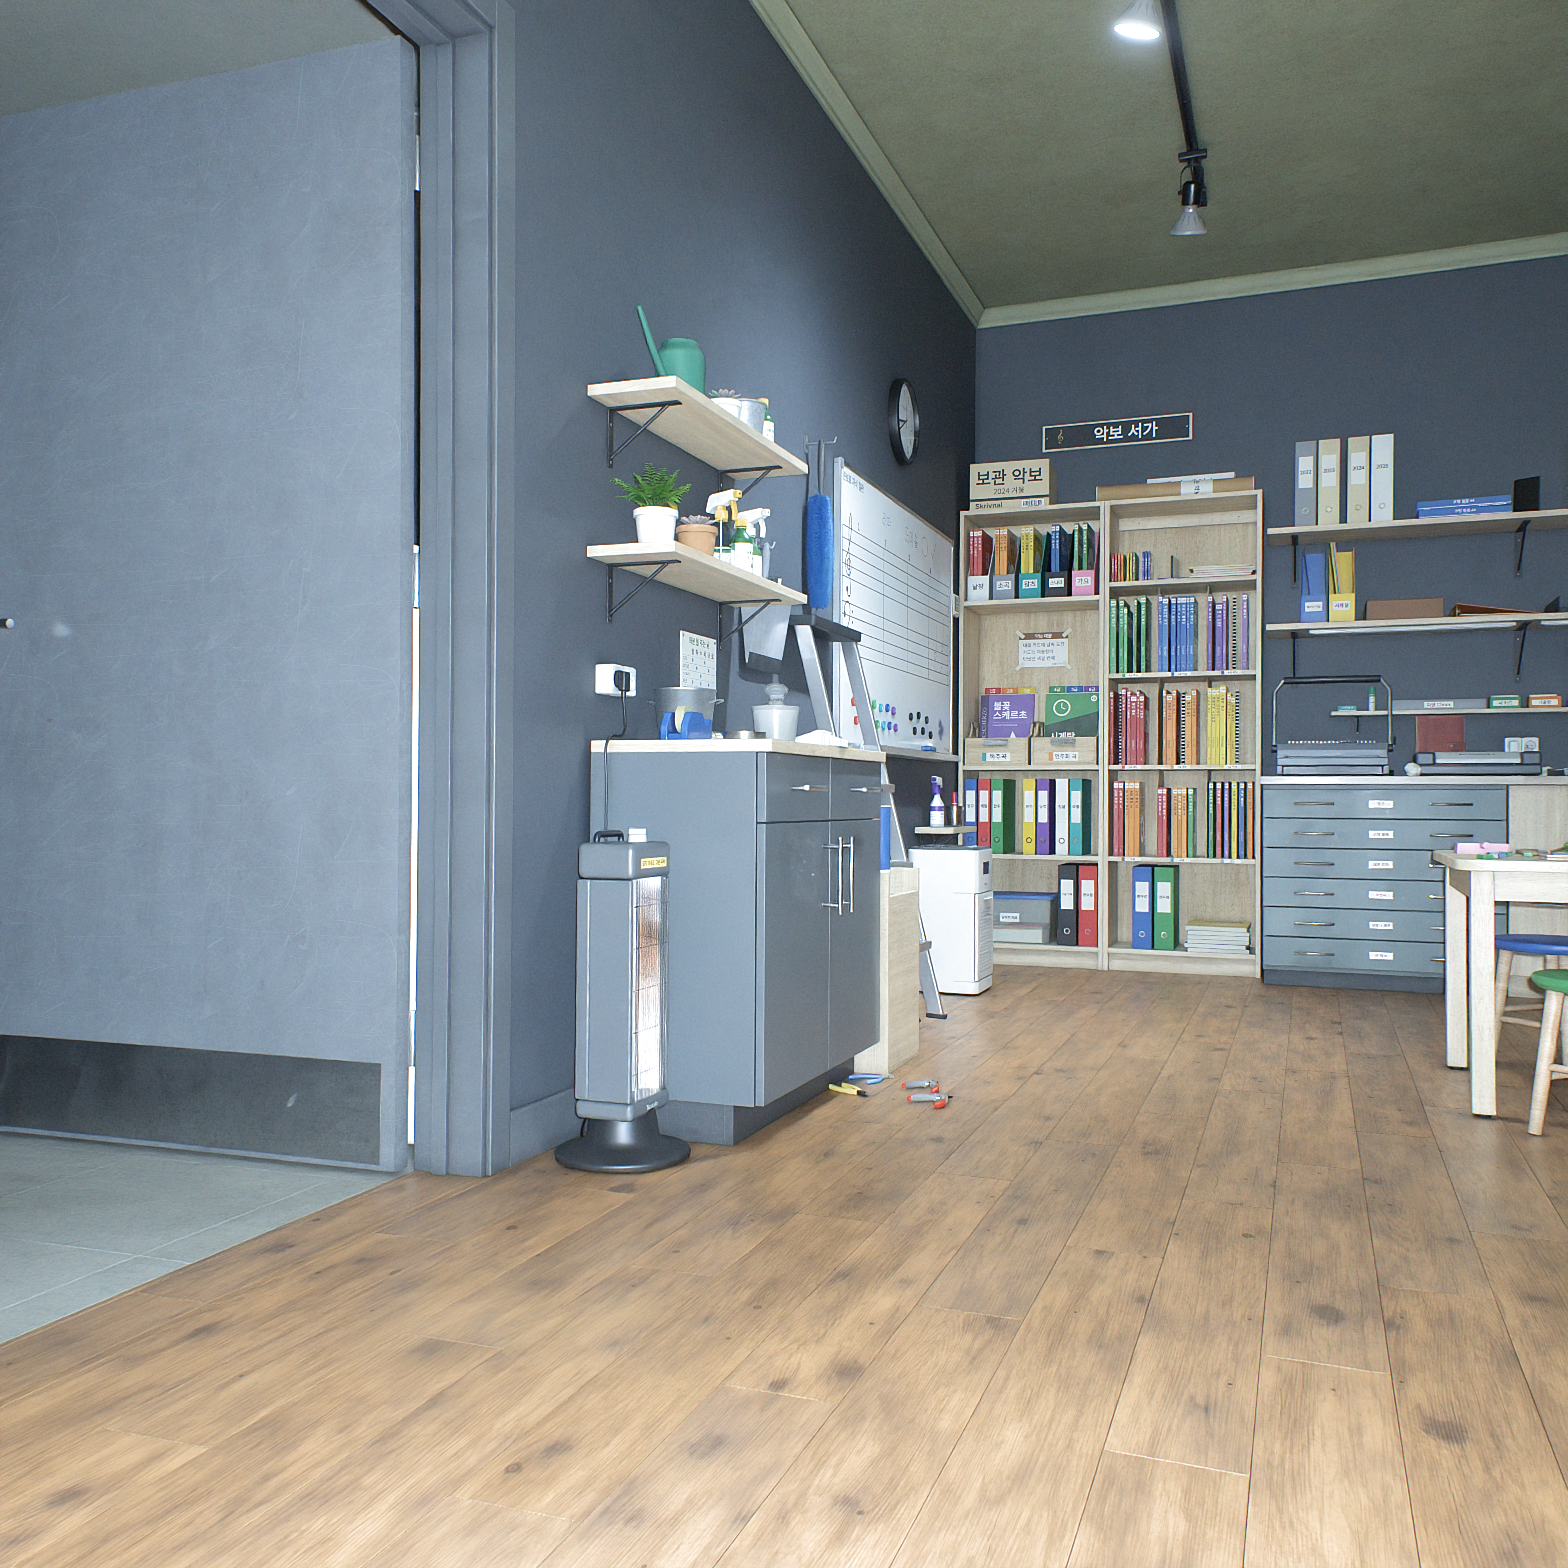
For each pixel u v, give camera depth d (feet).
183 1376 5.507
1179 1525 4.417
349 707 8.498
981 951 16.277
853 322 15.071
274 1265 6.782
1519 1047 13.123
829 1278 6.605
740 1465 4.770
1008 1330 5.985
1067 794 18.981
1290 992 16.710
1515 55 13.656
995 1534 4.346
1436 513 17.600
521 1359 5.651
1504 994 12.276
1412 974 16.794
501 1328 5.976
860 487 15.123
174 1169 8.524
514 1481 4.659
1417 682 18.445
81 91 14.477
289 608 8.661
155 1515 4.463
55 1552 4.261
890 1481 4.668
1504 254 18.116
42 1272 6.711
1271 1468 4.800
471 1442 4.936
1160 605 18.623
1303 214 17.184
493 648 8.388
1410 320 18.538
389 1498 4.552
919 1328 5.996
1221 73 13.906
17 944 9.399
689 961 9.207
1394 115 14.777
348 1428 5.048
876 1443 4.937
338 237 8.559
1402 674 18.508
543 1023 8.994
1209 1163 8.771
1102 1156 8.909
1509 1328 6.113
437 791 8.415
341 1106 8.476
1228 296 19.299
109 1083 9.105
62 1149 9.020
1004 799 19.387
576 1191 8.036
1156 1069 11.817
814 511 13.547
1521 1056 12.661
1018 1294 6.418
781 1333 5.929
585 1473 4.712
